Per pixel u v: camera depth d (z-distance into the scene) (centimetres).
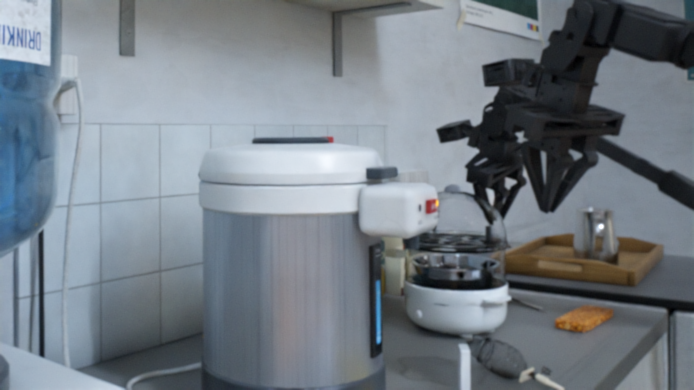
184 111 101.6
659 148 232.5
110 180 89.7
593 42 73.6
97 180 88.2
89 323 86.3
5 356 58.3
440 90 162.9
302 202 68.4
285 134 116.9
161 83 98.5
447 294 95.0
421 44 156.8
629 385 90.5
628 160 95.7
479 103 179.3
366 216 69.2
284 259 68.6
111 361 87.9
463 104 172.0
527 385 77.6
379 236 74.6
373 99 140.5
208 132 103.4
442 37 164.9
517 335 97.1
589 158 72.9
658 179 93.5
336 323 68.8
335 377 68.5
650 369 99.9
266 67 115.9
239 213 70.3
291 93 120.6
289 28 120.9
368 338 71.2
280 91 118.4
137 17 95.7
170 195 97.3
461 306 94.6
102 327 87.7
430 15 160.7
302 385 67.8
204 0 105.6
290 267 68.5
